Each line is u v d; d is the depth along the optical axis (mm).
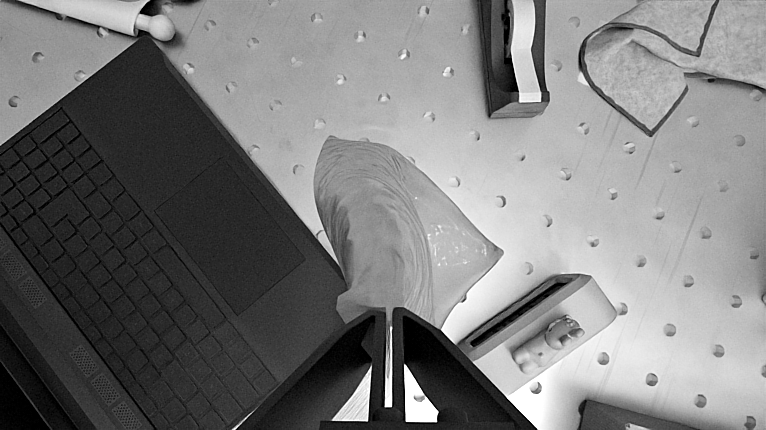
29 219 465
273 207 465
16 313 451
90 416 440
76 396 442
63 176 472
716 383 465
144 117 475
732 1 502
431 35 504
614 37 481
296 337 452
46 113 476
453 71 502
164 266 460
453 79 498
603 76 491
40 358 445
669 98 490
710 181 486
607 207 484
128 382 448
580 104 495
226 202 466
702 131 492
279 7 507
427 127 493
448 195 485
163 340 455
